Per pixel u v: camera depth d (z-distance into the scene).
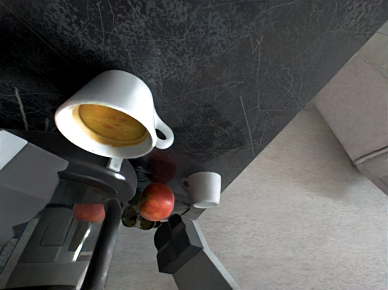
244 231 0.684
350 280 0.652
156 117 0.134
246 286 0.577
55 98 0.146
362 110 0.902
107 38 0.107
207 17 0.099
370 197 0.920
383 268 0.704
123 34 0.105
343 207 0.847
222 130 0.189
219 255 0.617
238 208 0.738
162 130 0.136
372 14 0.099
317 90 0.145
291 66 0.126
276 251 0.663
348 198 0.887
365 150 0.857
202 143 0.210
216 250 0.625
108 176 0.195
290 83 0.139
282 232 0.712
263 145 0.217
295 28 0.105
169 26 0.102
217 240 0.645
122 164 0.212
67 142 0.171
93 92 0.095
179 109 0.160
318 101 1.155
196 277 0.065
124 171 0.213
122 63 0.121
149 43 0.110
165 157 0.238
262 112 0.166
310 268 0.650
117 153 0.139
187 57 0.119
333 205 0.842
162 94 0.145
